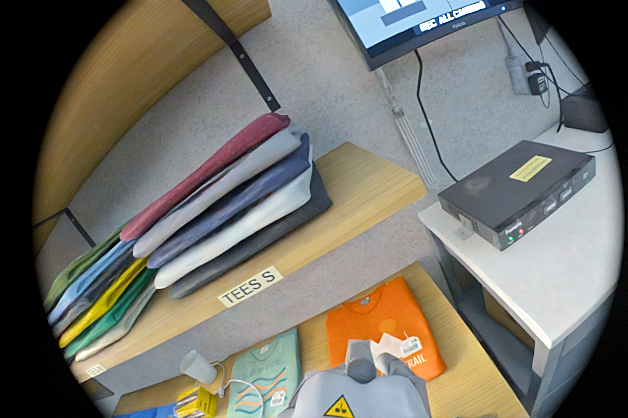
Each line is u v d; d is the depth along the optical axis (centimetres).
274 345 68.2
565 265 28.2
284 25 42.4
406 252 67.7
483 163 59.4
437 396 36.5
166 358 76.7
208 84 45.3
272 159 21.1
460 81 50.3
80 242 54.8
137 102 38.0
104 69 22.4
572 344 25.7
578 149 42.9
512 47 45.1
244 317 71.0
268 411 49.2
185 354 76.3
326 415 9.7
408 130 52.6
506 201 39.9
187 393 58.9
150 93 38.8
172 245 24.3
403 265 69.4
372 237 64.4
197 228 23.7
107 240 34.7
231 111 48.3
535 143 47.4
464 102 52.4
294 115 50.3
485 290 58.8
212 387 66.9
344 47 45.5
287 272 23.3
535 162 42.6
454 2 33.3
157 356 76.0
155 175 51.3
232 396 57.4
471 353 39.4
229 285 24.1
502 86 51.2
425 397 15.1
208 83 45.2
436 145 54.0
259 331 74.0
